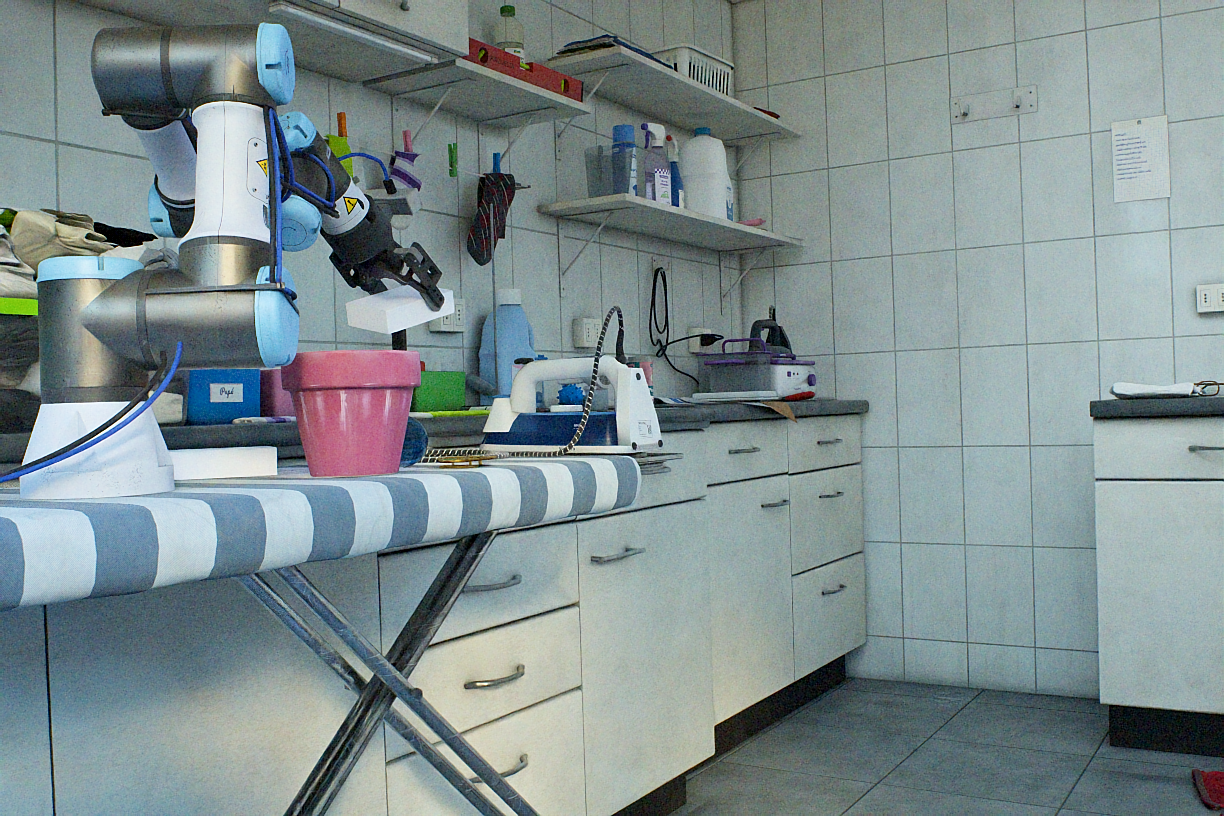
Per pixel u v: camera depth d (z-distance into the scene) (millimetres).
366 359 1158
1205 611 2766
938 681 3656
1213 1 3207
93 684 1318
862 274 3763
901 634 3717
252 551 952
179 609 1421
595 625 2216
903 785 2717
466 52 2248
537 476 1301
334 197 1343
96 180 1908
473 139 2762
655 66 2985
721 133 3732
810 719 3316
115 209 1938
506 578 1984
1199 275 3243
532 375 1730
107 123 1927
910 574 3698
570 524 2157
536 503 1293
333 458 1175
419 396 2172
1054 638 3469
